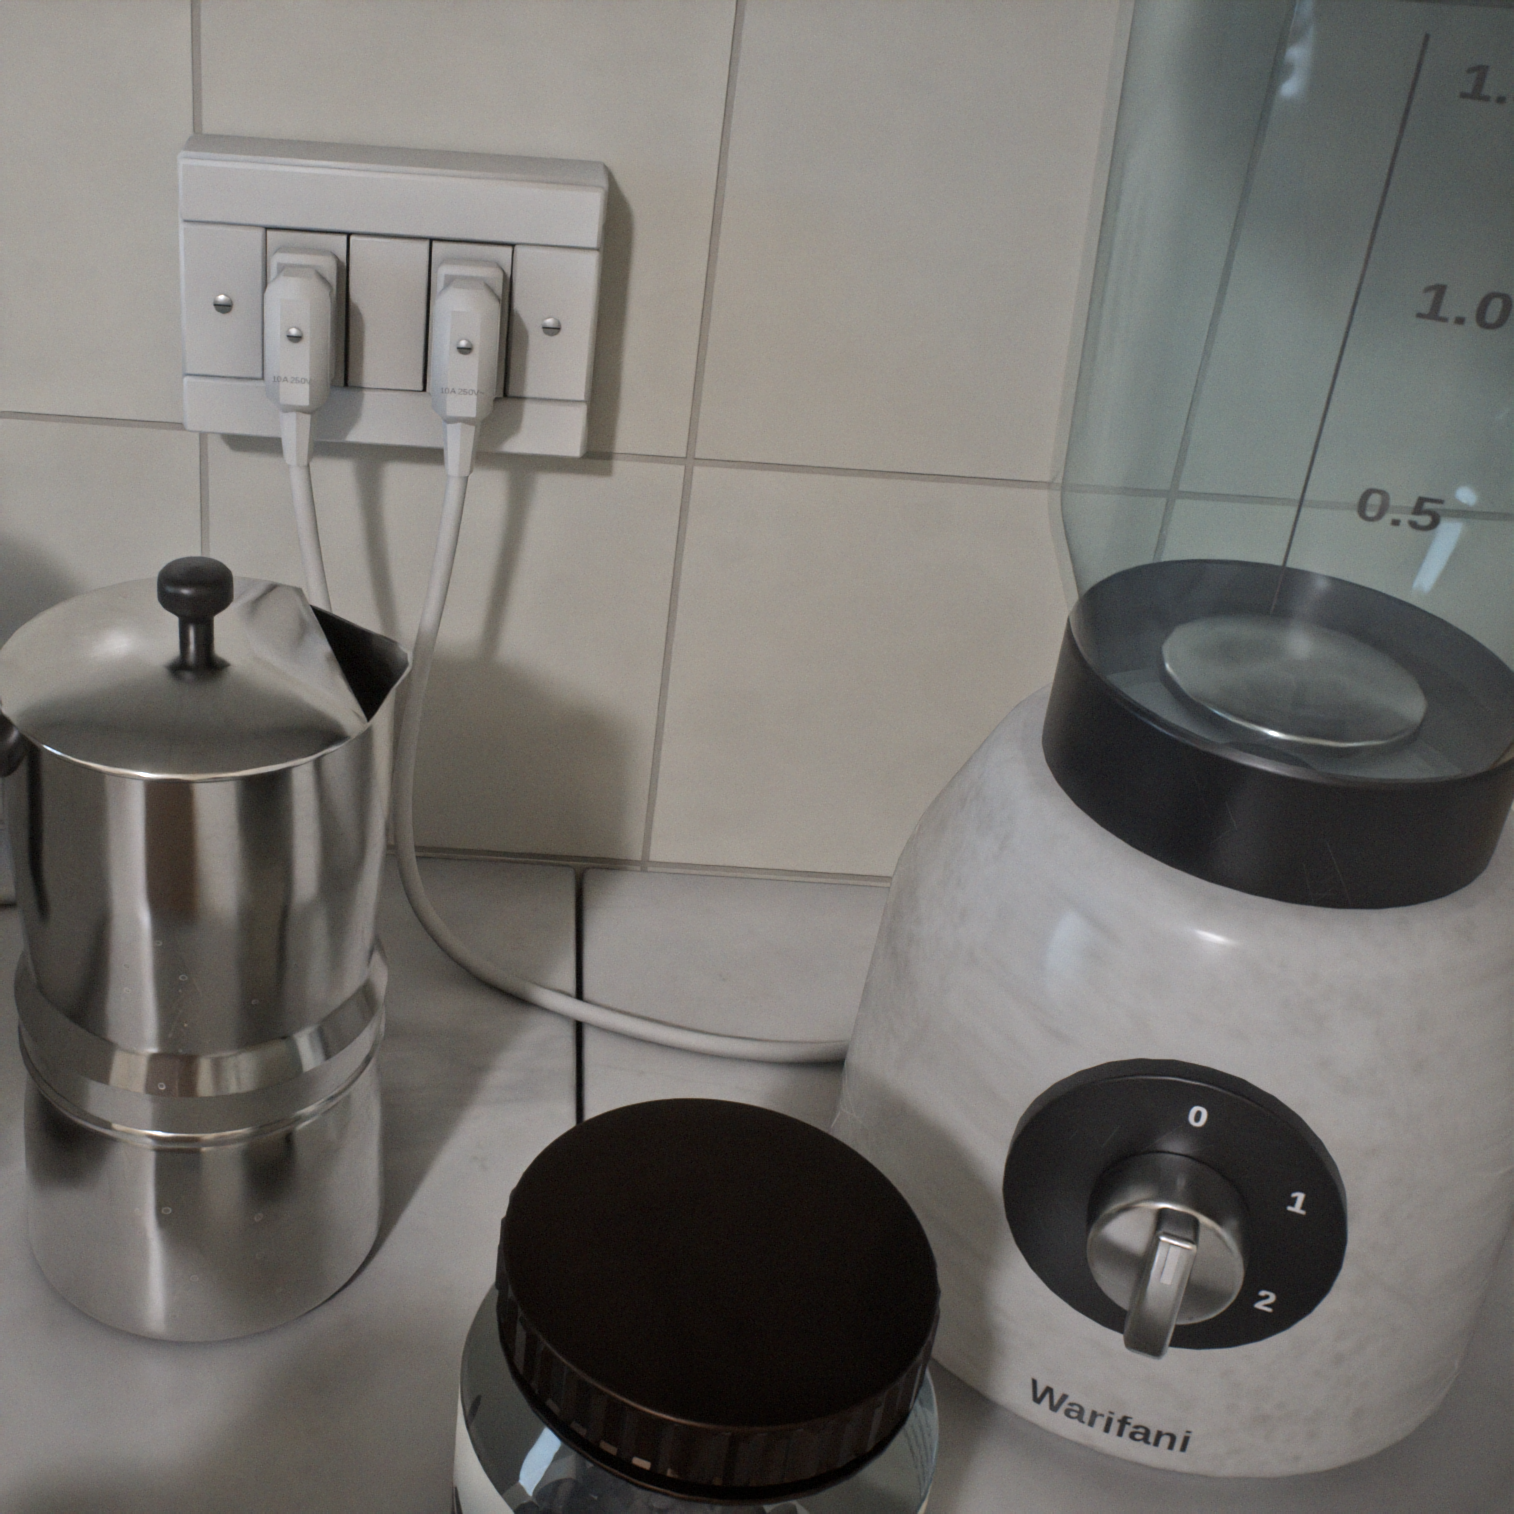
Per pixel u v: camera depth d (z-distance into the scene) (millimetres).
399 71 546
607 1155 371
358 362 558
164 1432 461
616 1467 331
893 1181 482
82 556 621
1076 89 545
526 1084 573
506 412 565
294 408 540
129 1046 443
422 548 618
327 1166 475
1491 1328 515
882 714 643
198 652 431
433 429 568
